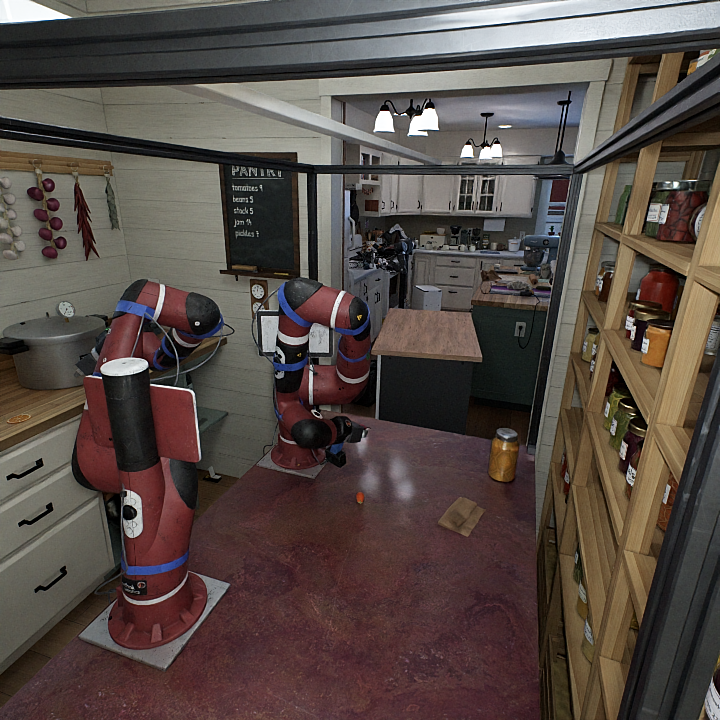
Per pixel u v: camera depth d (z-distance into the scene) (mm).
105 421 995
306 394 1522
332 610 1127
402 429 1985
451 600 1163
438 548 1328
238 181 2263
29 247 2122
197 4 2082
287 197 2208
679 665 296
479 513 1470
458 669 1000
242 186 2265
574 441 1791
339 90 1980
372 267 4972
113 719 902
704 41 213
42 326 1855
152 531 994
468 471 1697
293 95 2065
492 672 997
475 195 6465
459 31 225
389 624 1095
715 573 269
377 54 239
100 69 294
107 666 997
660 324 1024
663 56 1142
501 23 220
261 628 1080
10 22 306
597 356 1388
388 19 238
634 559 860
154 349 1542
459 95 1949
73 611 1982
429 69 254
